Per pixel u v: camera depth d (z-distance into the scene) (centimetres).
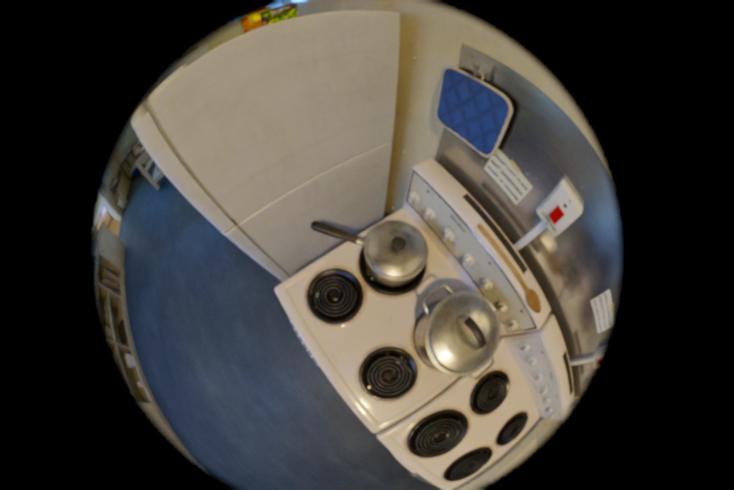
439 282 68.4
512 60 16.1
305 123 44.3
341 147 58.2
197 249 174.5
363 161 69.1
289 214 69.5
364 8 27.1
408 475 94.2
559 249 34.5
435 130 54.1
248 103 30.9
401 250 59.1
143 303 153.0
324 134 50.6
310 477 95.0
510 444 38.6
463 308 48.3
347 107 46.4
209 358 136.9
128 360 101.6
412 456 45.6
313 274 70.9
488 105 29.8
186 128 25.2
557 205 28.1
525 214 41.6
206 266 167.6
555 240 34.9
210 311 152.3
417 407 53.6
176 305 153.7
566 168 22.9
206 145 32.2
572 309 33.6
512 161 36.8
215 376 131.1
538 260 43.4
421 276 68.3
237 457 96.3
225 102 27.1
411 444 47.5
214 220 50.1
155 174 203.1
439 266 70.3
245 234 64.3
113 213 183.1
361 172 73.6
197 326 147.0
